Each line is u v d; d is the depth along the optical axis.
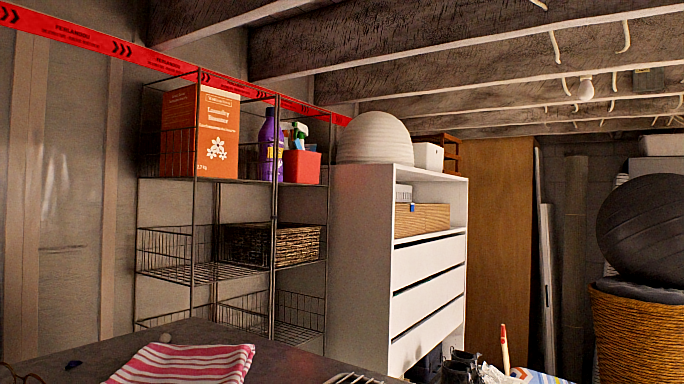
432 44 1.199
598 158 2.900
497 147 2.874
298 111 1.886
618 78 1.673
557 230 3.039
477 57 1.568
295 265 1.417
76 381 0.510
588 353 2.888
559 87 1.801
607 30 1.322
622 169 2.813
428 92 1.701
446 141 2.290
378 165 1.493
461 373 1.440
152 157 1.181
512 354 2.765
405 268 1.568
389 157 1.605
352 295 1.538
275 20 1.561
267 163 1.378
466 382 1.442
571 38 1.385
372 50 1.315
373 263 1.491
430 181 2.413
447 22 1.174
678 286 1.829
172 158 1.120
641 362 1.787
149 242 1.175
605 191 2.868
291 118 1.707
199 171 1.109
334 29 1.405
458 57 1.612
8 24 0.932
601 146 2.891
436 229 1.908
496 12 1.095
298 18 1.503
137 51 1.216
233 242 1.472
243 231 1.443
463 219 2.293
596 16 0.958
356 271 1.532
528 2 1.046
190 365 0.548
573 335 2.535
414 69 1.719
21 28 0.956
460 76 1.605
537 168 2.706
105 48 1.134
